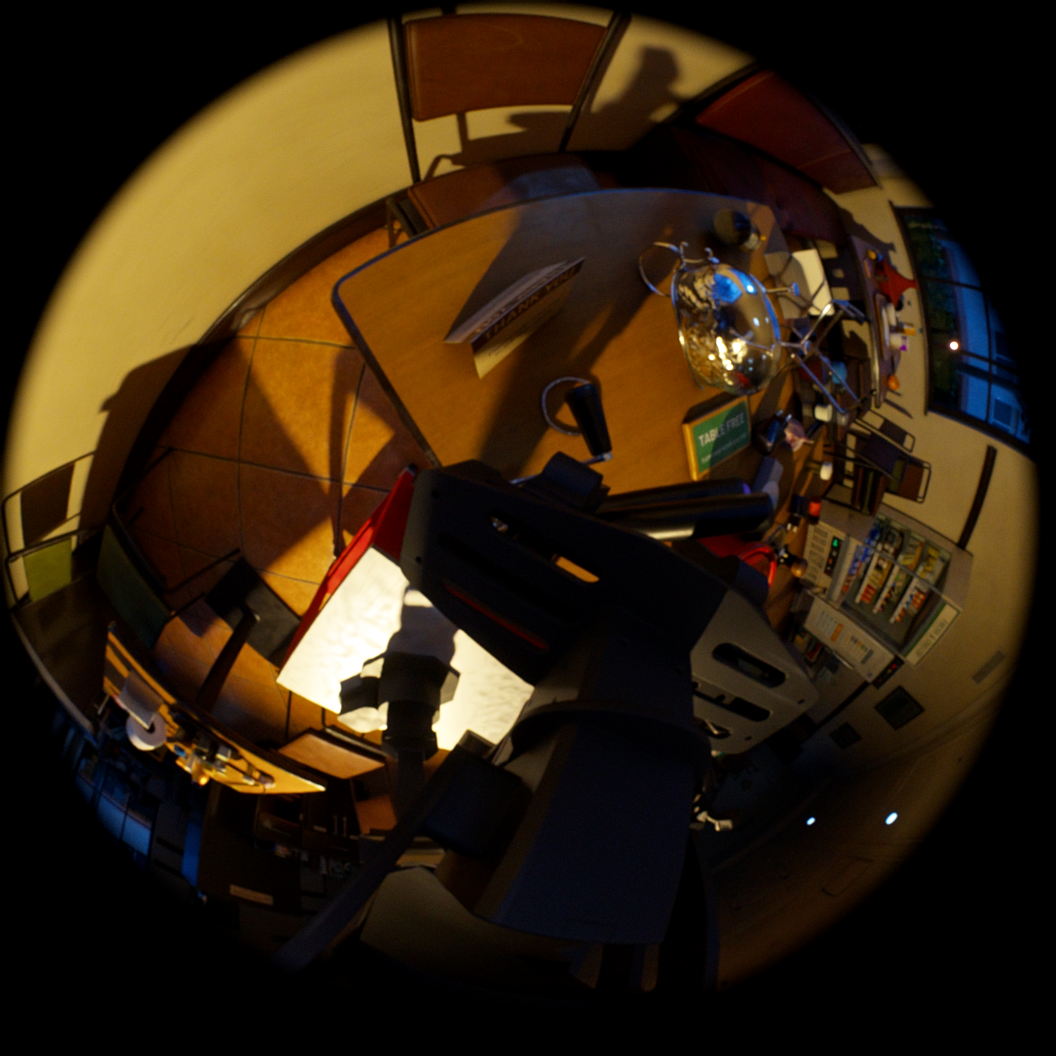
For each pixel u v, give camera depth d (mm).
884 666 1017
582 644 66
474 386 240
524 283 182
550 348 242
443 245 179
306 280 578
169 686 257
